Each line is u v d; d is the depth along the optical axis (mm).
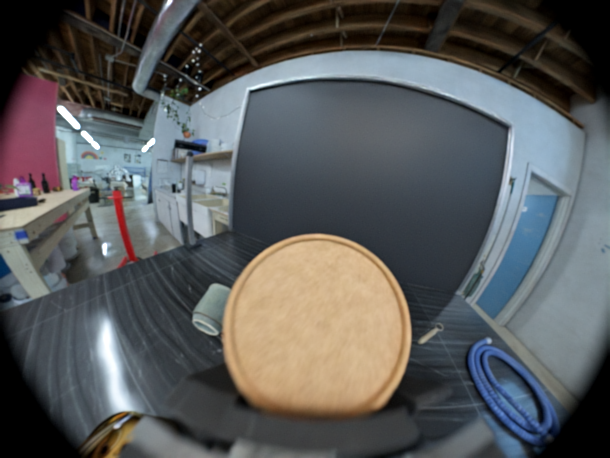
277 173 537
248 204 621
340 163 452
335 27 659
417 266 433
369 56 725
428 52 503
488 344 129
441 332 214
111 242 892
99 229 933
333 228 514
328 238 70
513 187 459
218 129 1567
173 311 179
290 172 519
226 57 1168
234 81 1299
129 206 2249
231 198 640
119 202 591
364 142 407
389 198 424
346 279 56
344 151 437
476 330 184
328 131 436
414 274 443
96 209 1355
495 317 722
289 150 499
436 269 406
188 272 305
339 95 385
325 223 520
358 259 64
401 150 372
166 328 141
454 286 384
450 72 490
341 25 632
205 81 1462
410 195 396
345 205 481
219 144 1607
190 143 322
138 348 82
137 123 1868
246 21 634
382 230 456
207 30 620
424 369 136
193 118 1800
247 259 468
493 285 920
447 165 322
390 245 456
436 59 495
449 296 362
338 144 438
